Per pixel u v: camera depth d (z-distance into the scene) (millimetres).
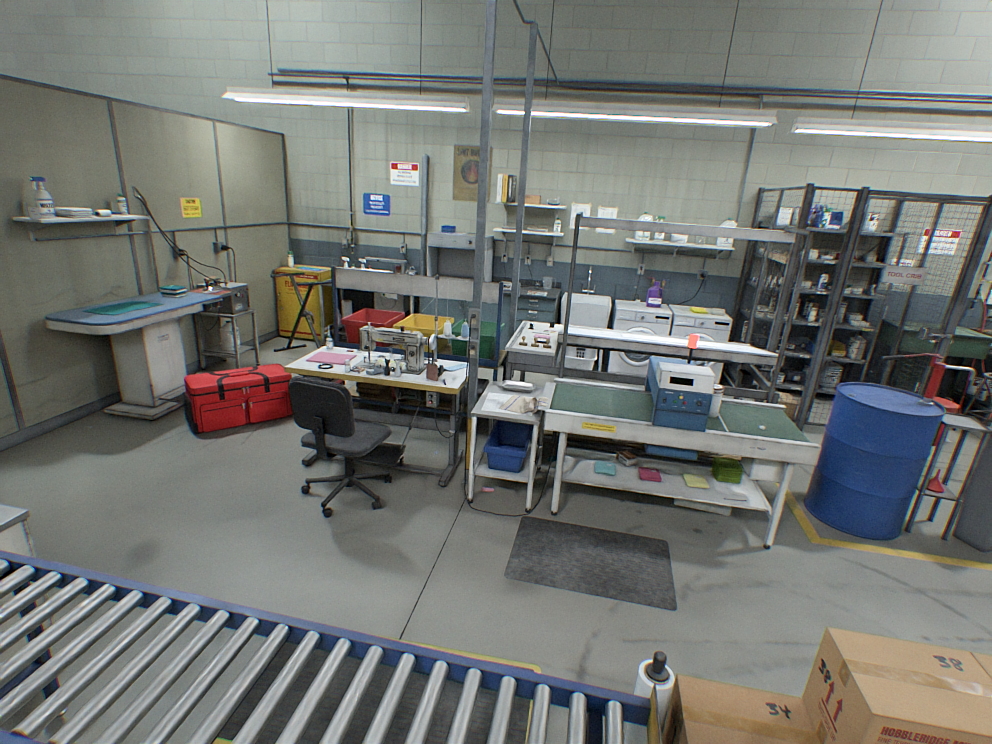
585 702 1465
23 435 3875
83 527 3019
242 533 3062
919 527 3598
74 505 3208
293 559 2881
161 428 4240
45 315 3931
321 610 2552
